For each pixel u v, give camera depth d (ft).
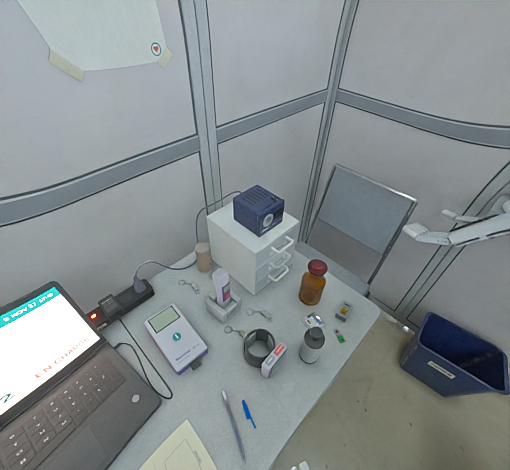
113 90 1.930
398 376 4.605
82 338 2.180
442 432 4.146
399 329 5.223
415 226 1.839
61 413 2.006
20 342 1.910
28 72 1.656
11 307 1.832
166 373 2.240
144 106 2.143
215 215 2.693
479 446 4.136
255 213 2.315
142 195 2.549
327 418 4.135
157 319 2.393
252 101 2.942
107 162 2.157
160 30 1.961
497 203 3.029
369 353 4.875
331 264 4.343
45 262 2.204
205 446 1.908
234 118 2.882
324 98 3.864
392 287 4.937
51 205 2.003
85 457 1.859
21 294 2.220
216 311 2.514
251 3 2.366
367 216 3.907
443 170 3.428
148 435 1.946
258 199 2.442
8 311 1.828
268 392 2.168
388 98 3.467
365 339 5.061
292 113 3.520
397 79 3.299
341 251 5.393
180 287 2.843
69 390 2.092
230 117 2.836
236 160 3.229
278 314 2.660
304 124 3.869
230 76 2.577
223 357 2.352
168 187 2.717
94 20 1.729
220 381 2.214
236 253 2.610
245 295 2.799
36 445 1.926
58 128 1.822
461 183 3.362
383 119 3.637
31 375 2.006
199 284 2.877
